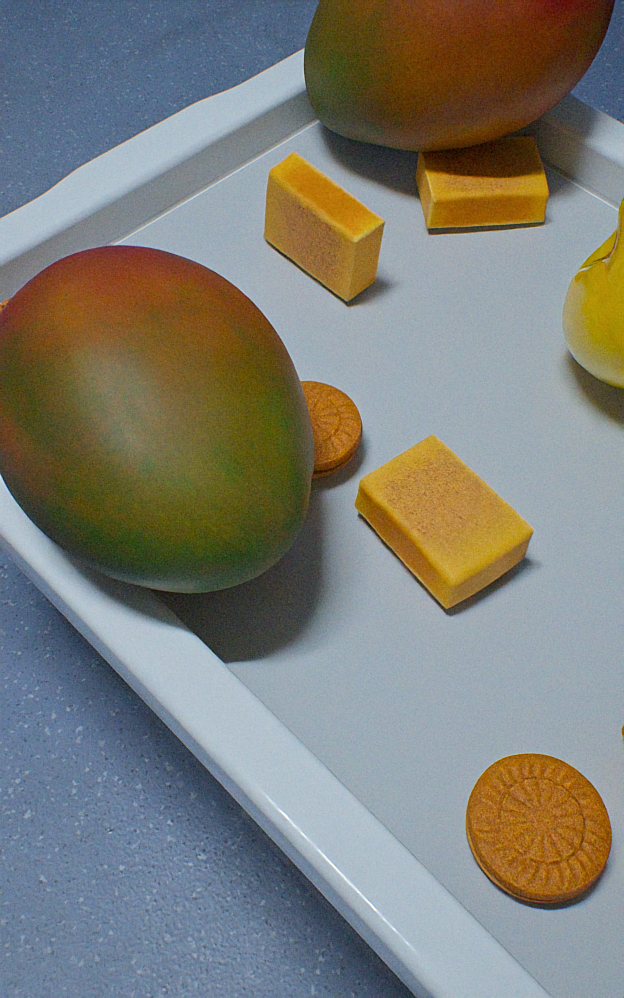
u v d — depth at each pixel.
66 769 0.571
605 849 0.332
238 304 0.362
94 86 0.904
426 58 0.455
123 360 0.325
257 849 0.549
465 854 0.344
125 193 0.487
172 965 0.518
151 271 0.355
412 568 0.399
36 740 0.580
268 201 0.483
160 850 0.548
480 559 0.383
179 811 0.559
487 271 0.499
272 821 0.327
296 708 0.370
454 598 0.388
